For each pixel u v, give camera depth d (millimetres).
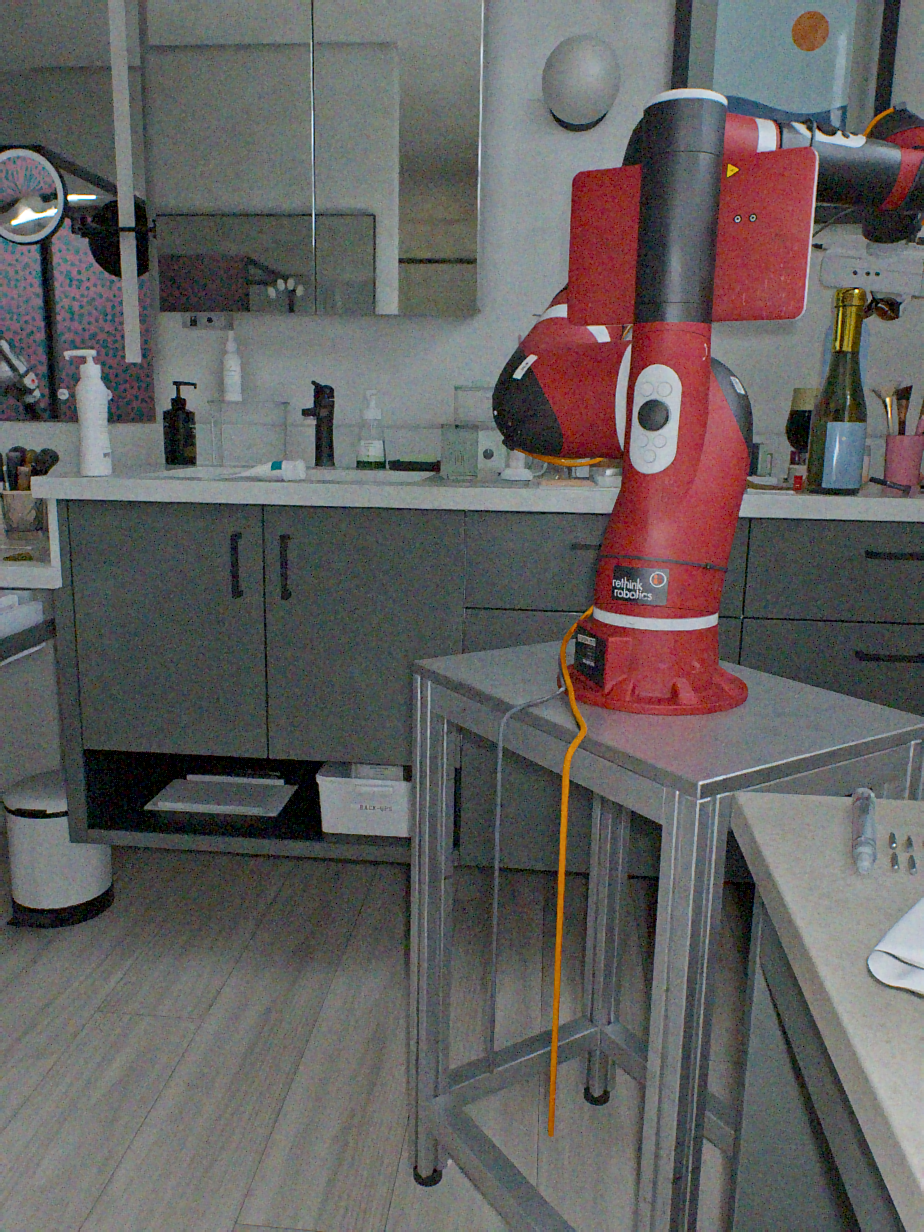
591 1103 1481
